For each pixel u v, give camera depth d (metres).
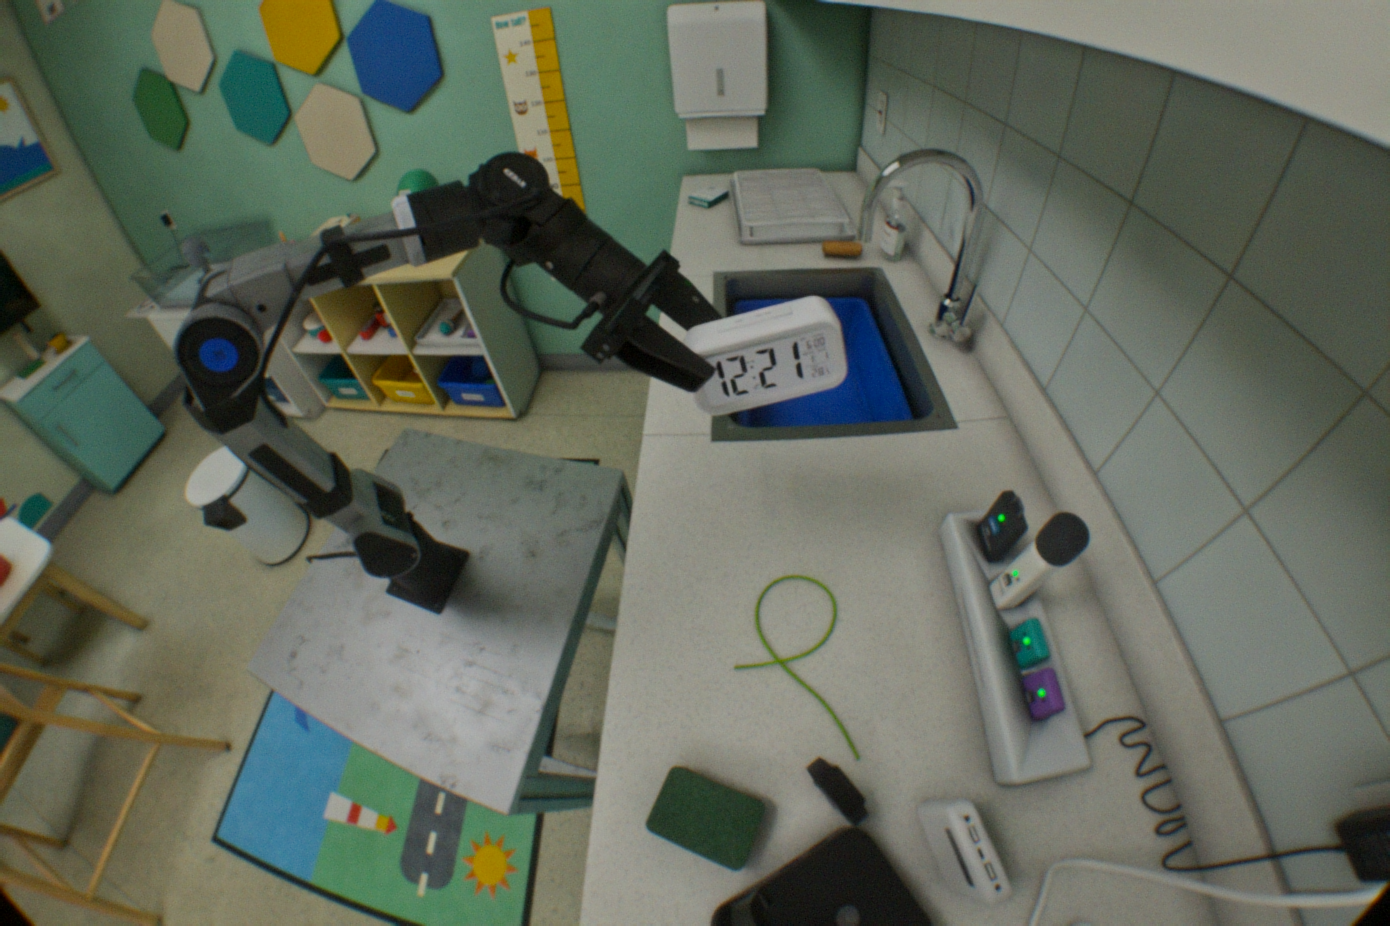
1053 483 0.536
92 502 1.412
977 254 0.781
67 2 1.024
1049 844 0.238
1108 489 0.438
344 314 1.711
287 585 1.258
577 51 1.340
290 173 1.581
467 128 1.490
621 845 0.290
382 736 0.343
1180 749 0.246
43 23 1.049
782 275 1.032
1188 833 0.200
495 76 1.385
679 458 0.666
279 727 0.876
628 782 0.338
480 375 1.989
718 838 0.277
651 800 0.324
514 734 0.361
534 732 0.364
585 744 0.953
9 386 1.085
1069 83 0.483
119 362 1.713
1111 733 0.298
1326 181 0.192
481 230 0.357
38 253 1.274
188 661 0.968
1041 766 0.270
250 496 1.202
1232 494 0.272
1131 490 0.400
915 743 0.342
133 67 1.245
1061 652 0.380
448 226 0.272
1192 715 0.247
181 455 1.710
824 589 0.491
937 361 0.780
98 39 1.146
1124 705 0.315
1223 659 0.241
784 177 1.361
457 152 1.543
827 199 1.340
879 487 0.596
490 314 1.681
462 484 0.618
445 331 1.715
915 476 0.603
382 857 0.666
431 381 1.804
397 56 1.312
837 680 0.406
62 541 1.210
